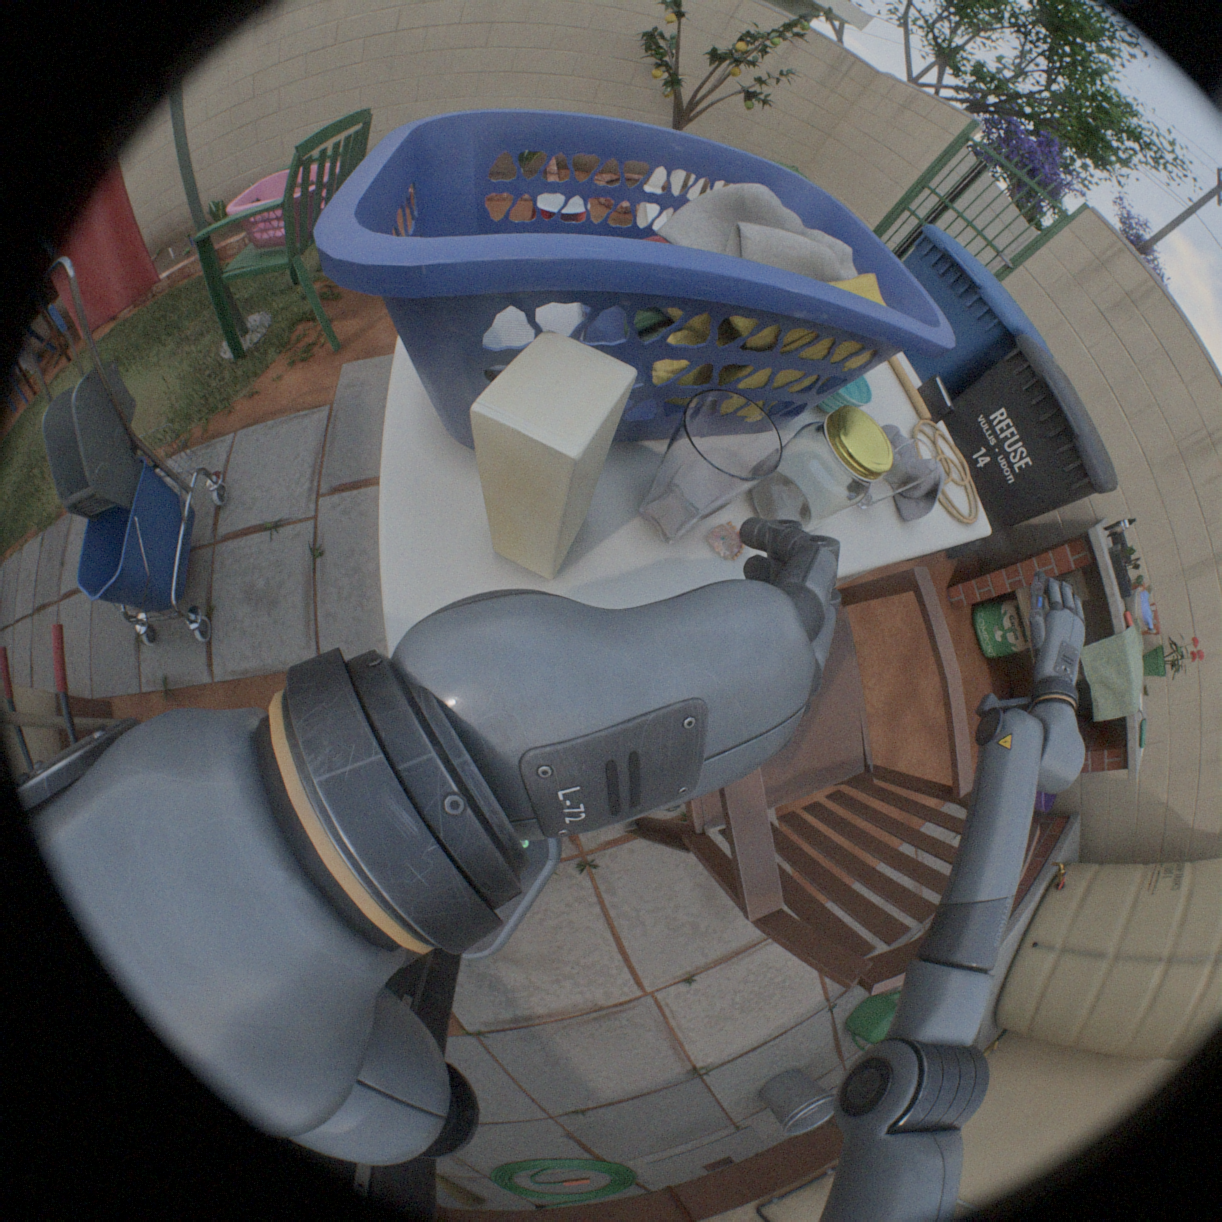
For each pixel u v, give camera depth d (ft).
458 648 0.199
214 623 2.007
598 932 2.622
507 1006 1.980
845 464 1.169
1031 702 1.061
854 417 1.192
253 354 2.662
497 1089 1.339
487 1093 1.256
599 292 0.669
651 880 2.974
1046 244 3.329
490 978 2.069
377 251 0.365
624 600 1.282
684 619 0.274
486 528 1.180
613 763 0.230
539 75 3.424
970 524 2.306
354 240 0.353
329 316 3.253
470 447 1.207
